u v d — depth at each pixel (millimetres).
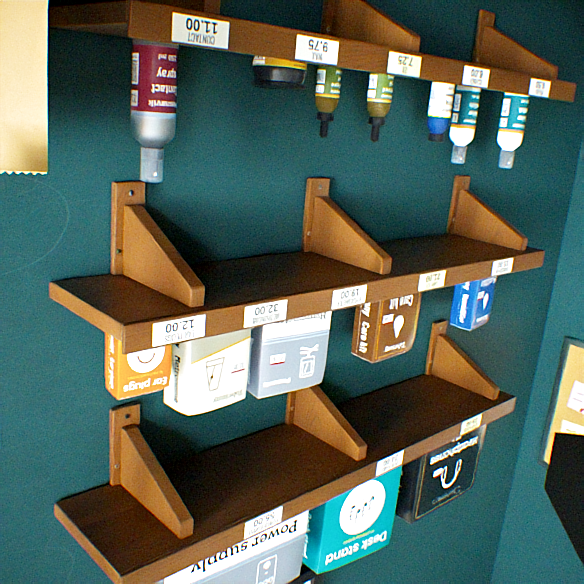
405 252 1106
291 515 921
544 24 1367
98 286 773
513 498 1895
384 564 1509
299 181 1012
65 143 749
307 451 1044
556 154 1550
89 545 793
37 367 799
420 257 1079
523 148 1439
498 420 1715
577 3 1437
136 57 662
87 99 753
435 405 1249
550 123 1492
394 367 1321
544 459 1792
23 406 799
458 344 1469
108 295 743
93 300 722
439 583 1739
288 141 975
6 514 821
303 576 1261
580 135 1609
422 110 1168
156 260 765
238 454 1017
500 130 1155
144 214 796
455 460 1277
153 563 767
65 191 765
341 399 1230
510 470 1857
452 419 1198
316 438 1087
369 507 1130
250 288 820
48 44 707
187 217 890
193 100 848
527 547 1881
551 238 1646
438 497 1273
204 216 908
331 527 1086
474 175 1335
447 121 999
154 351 775
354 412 1192
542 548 1846
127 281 803
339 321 1165
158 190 848
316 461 1018
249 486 936
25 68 405
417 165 1199
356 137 1071
